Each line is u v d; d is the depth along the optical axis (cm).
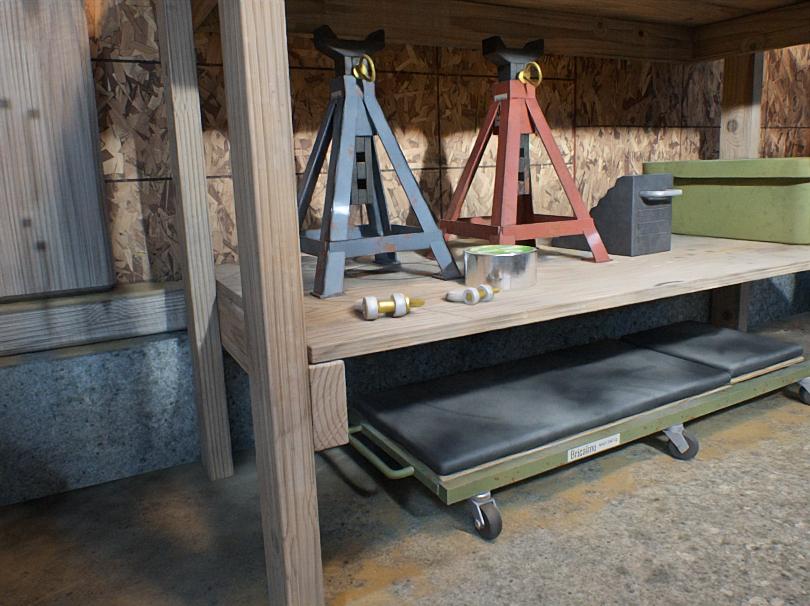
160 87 110.0
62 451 100.1
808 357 153.7
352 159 88.0
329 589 75.3
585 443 93.0
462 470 86.6
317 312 74.3
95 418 101.8
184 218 95.0
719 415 121.5
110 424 103.0
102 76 105.4
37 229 98.9
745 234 122.2
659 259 103.7
